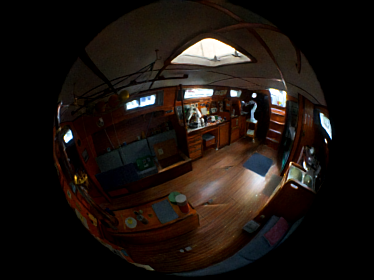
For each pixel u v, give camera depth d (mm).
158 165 2093
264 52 266
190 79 1469
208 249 585
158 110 1955
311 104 460
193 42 320
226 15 69
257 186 1536
